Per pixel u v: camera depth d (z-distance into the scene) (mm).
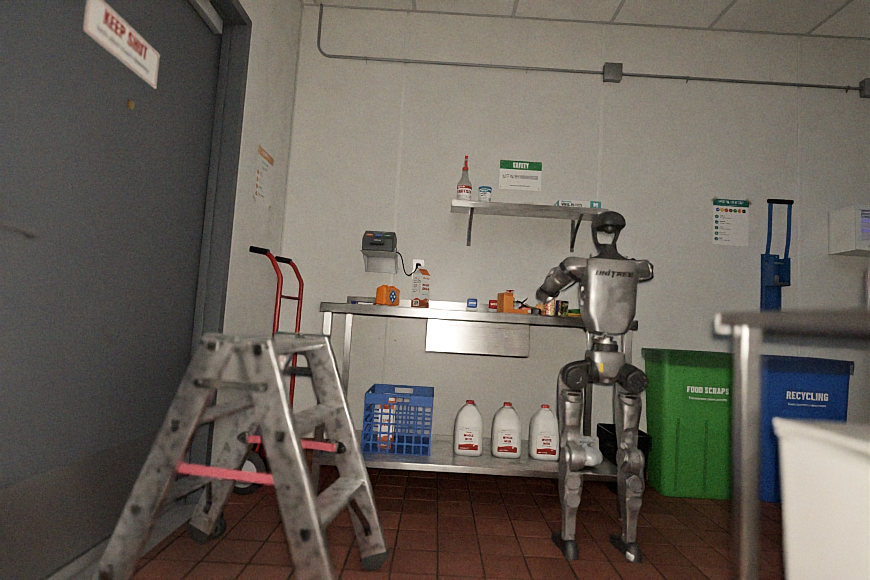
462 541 1794
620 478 1806
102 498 1518
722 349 2738
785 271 2708
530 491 2387
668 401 2436
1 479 1156
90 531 1473
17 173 1150
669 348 2736
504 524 1969
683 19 2806
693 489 2420
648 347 2735
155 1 1639
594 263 1785
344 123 2824
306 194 2789
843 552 755
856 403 2720
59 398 1321
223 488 1656
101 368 1480
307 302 2740
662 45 2877
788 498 873
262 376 1252
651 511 2210
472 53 2864
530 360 2724
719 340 2741
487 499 2238
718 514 2221
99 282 1450
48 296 1263
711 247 2783
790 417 2436
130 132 1550
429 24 2876
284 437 1274
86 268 1393
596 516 2112
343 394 1622
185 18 1827
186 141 1885
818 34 2868
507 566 1628
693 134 2835
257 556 1596
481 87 2848
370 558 1549
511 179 2801
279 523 1859
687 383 2439
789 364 2446
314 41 2862
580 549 1786
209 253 2046
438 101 2839
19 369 1188
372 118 2827
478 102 2840
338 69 2849
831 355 2740
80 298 1377
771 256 2776
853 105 2857
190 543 1656
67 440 1359
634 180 2811
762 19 2764
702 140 2833
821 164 2827
